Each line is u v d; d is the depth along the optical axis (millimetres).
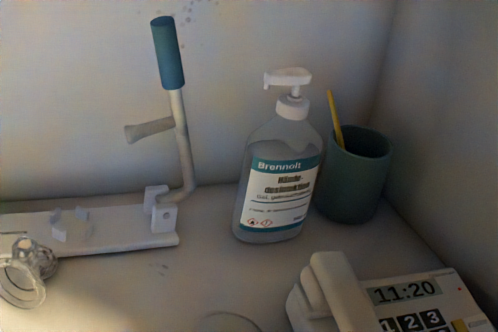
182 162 657
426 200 668
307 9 709
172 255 650
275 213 649
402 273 613
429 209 661
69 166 727
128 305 579
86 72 685
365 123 793
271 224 654
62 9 653
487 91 574
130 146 732
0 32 649
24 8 645
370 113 789
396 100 735
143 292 597
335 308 480
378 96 773
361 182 673
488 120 571
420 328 489
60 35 663
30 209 714
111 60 685
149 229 672
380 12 732
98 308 574
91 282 608
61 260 636
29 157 712
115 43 679
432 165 661
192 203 737
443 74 646
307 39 725
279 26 710
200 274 622
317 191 730
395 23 736
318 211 723
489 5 571
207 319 563
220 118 742
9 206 717
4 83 672
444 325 491
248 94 737
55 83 683
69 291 594
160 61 604
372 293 543
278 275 620
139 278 615
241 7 692
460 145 614
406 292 540
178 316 567
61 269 623
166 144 741
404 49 719
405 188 710
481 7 583
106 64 686
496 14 561
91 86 693
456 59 624
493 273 538
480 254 565
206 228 693
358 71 758
